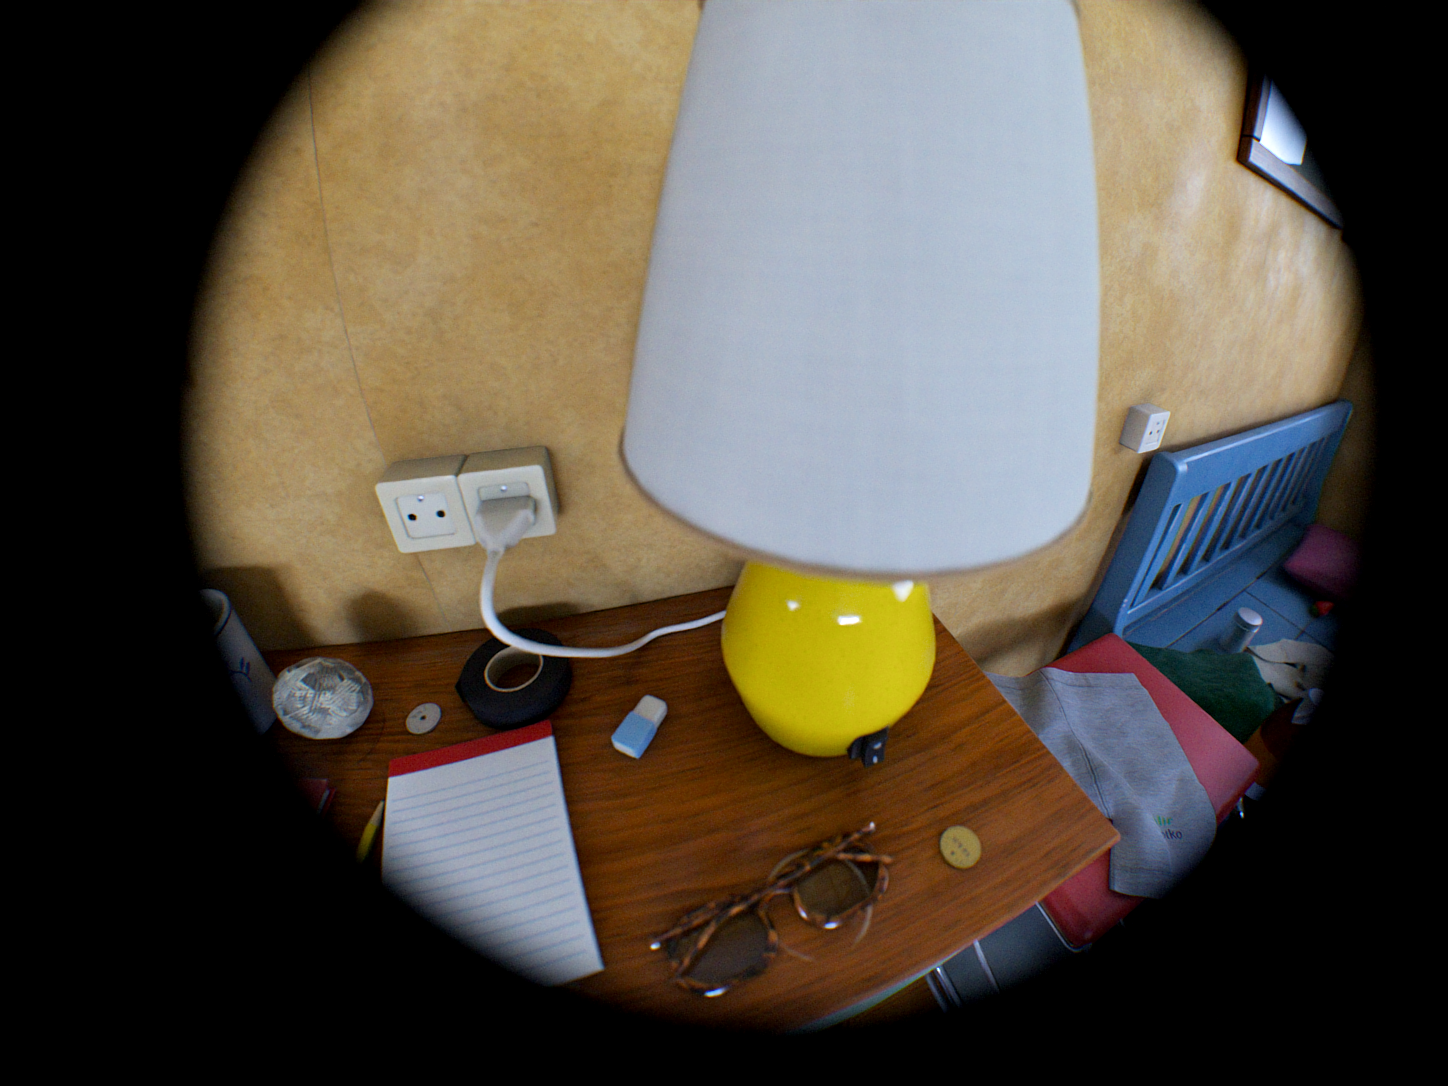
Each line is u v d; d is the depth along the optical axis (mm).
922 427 120
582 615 363
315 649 288
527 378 282
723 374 132
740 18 114
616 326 289
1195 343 534
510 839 197
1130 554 607
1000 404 121
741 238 123
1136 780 377
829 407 121
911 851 212
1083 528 597
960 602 553
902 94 102
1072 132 116
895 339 115
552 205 248
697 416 139
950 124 103
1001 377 119
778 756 266
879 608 220
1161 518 559
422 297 241
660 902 185
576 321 279
